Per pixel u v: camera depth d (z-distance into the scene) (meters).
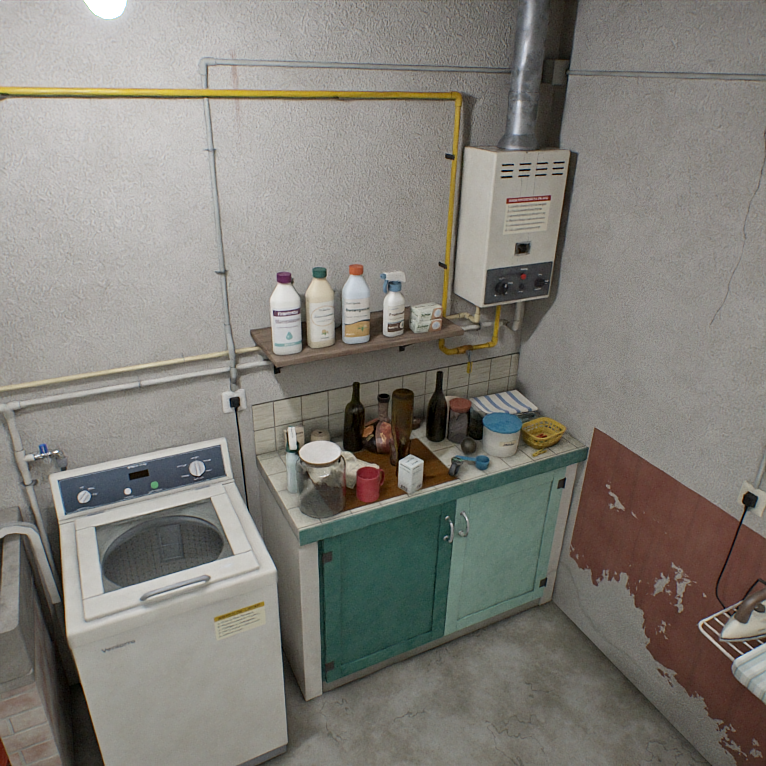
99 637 1.676
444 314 2.504
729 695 2.147
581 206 2.346
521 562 2.708
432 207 2.340
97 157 1.788
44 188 1.762
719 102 1.796
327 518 2.103
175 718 1.931
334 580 2.228
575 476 2.658
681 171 1.946
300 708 2.438
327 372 2.434
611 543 2.534
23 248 1.799
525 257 2.374
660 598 2.350
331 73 1.979
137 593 1.738
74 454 2.118
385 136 2.144
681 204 1.967
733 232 1.831
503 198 2.219
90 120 1.743
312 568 2.183
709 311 1.948
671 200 1.996
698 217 1.923
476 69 2.171
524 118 2.179
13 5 1.570
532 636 2.777
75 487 2.040
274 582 1.875
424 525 2.331
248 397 2.325
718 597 2.062
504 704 2.475
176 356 2.136
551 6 2.220
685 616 2.258
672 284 2.051
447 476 2.336
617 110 2.119
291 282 2.088
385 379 2.560
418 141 2.206
